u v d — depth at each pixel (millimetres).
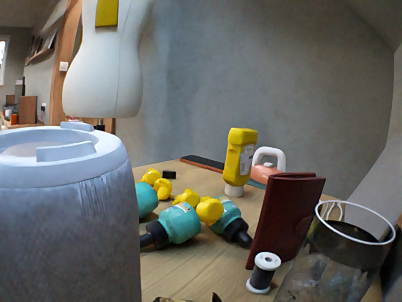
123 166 75
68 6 1555
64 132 96
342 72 556
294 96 659
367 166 548
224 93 799
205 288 219
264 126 731
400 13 256
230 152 466
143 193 333
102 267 60
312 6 560
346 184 593
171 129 960
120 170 72
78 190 54
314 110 629
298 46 621
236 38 739
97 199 59
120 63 720
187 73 879
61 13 1712
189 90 884
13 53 2592
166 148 990
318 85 609
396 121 416
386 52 453
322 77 597
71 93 664
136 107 842
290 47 637
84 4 617
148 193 337
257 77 720
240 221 310
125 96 758
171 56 915
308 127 647
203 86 845
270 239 247
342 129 585
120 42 708
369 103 521
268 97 709
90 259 56
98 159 63
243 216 403
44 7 1984
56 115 1844
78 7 1626
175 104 932
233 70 766
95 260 58
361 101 536
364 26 476
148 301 188
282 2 616
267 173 567
